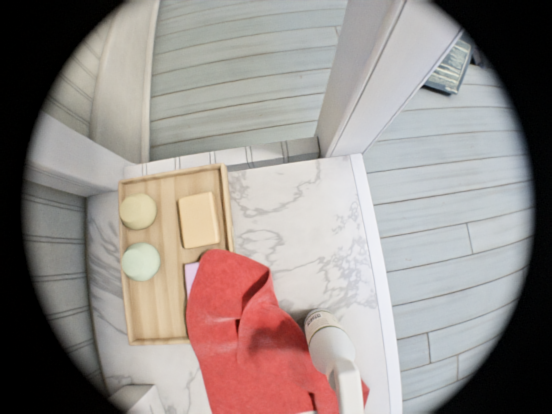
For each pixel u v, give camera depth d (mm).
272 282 315
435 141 607
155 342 301
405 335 527
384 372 302
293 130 626
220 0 724
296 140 387
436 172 593
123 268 290
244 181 356
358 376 155
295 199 349
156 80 672
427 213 575
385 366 304
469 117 618
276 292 327
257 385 304
